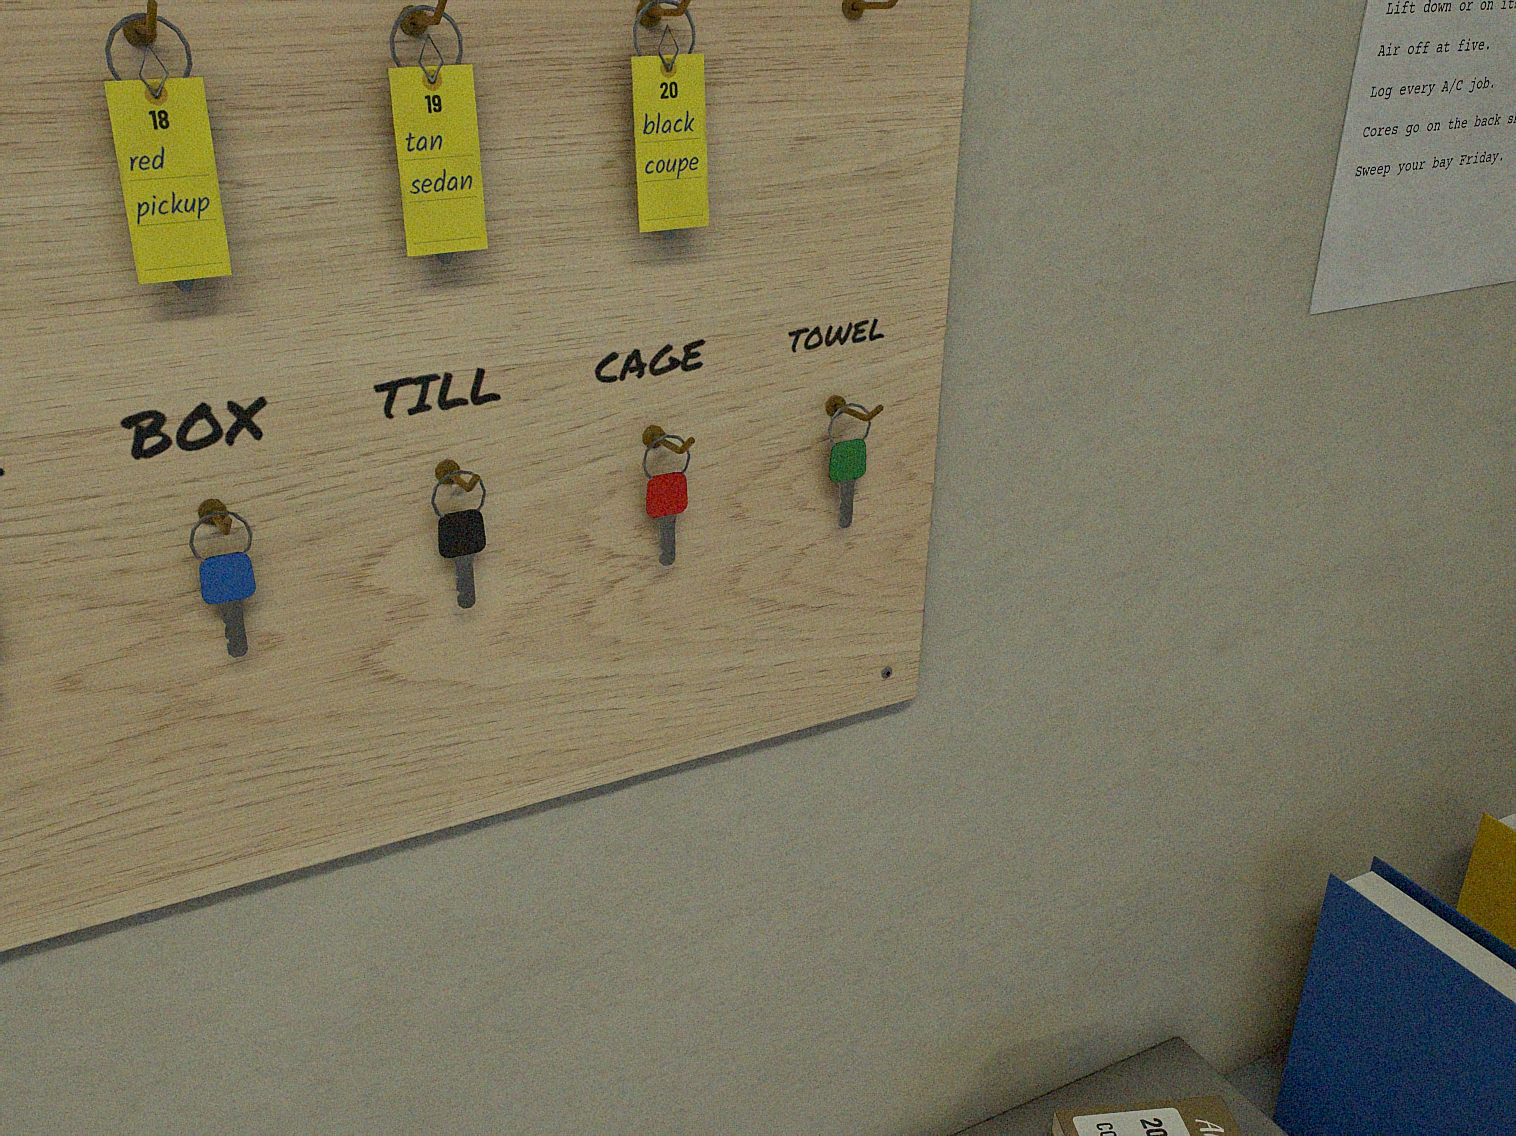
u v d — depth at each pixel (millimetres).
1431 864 1339
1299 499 1046
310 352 651
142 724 681
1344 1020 1143
